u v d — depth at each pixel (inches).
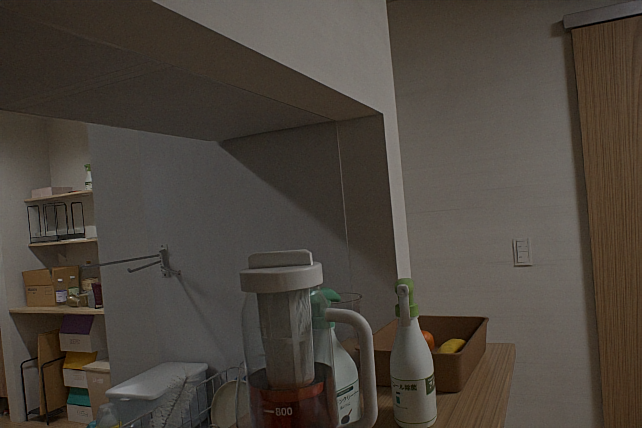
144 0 18.30
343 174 47.06
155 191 56.91
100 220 61.10
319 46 32.75
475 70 85.19
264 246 51.01
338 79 35.46
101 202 60.88
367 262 46.45
